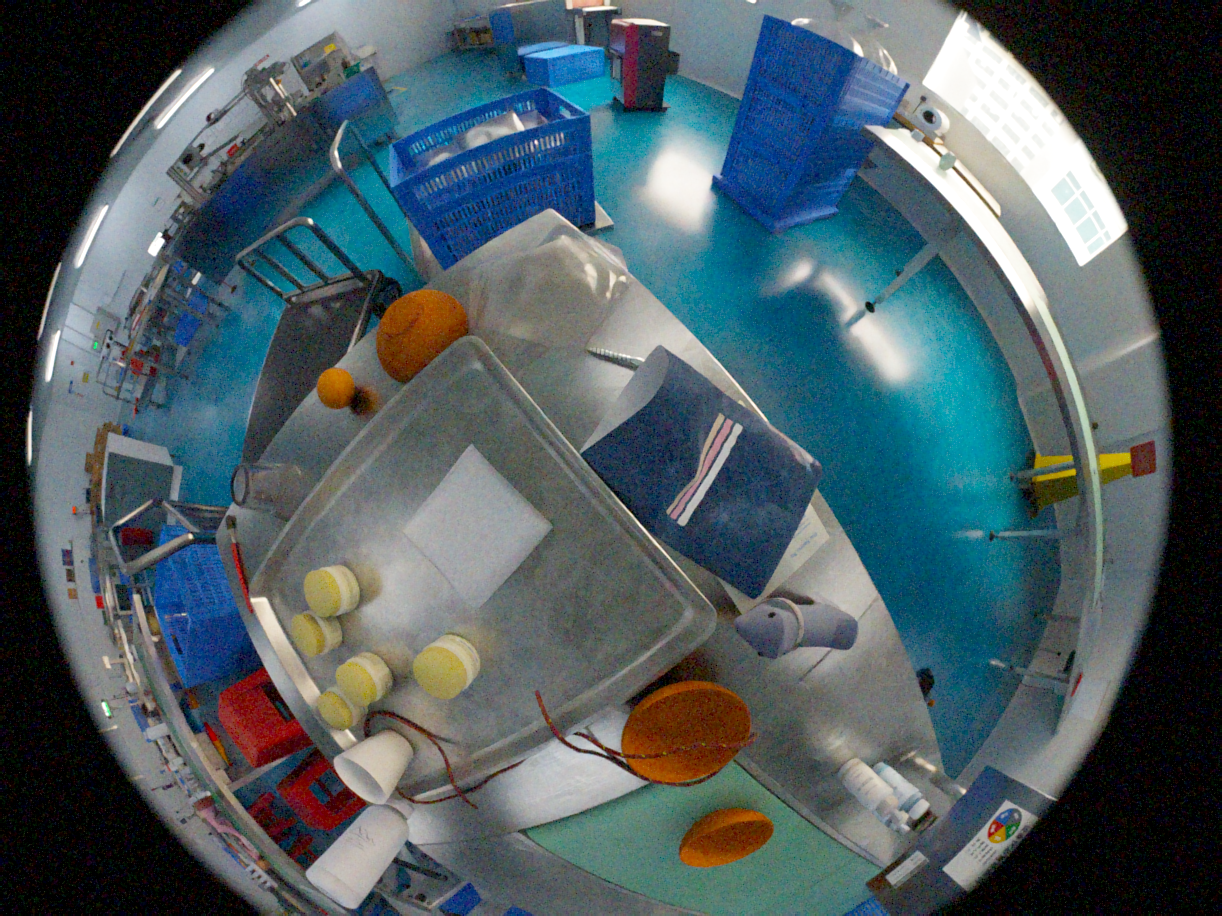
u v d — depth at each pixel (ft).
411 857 1.141
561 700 0.866
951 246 3.744
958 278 4.075
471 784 0.799
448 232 2.796
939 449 3.442
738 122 2.935
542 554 0.952
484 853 0.694
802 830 0.659
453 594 0.934
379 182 4.806
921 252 3.209
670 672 0.887
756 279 3.938
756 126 2.771
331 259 4.384
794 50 1.288
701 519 0.953
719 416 1.009
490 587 0.901
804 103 1.898
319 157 3.918
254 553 0.972
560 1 2.859
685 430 0.859
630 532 0.918
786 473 0.950
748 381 3.676
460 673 0.755
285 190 3.913
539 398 1.047
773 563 0.905
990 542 3.084
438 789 0.695
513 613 0.922
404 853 1.149
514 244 1.169
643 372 1.010
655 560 0.900
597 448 0.860
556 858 0.696
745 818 0.603
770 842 0.661
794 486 0.943
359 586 0.938
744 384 3.670
